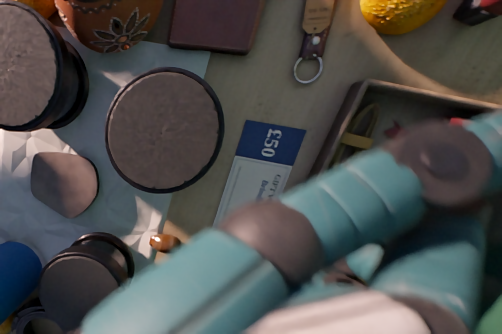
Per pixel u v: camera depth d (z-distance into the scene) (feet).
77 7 0.953
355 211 0.199
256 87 1.217
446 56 1.070
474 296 0.184
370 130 1.174
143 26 1.069
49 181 1.468
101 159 1.440
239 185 1.349
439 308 0.174
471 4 0.960
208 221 1.436
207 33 1.148
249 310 0.179
